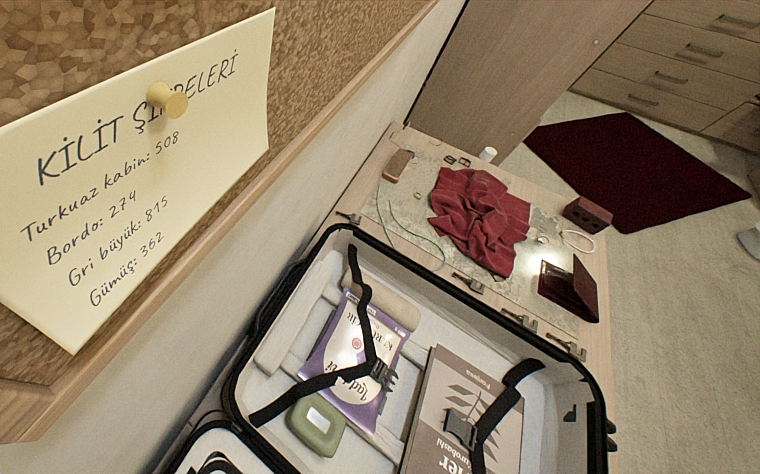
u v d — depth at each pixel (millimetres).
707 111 2170
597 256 751
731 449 1086
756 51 1897
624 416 1127
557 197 866
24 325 101
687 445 1085
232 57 123
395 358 540
